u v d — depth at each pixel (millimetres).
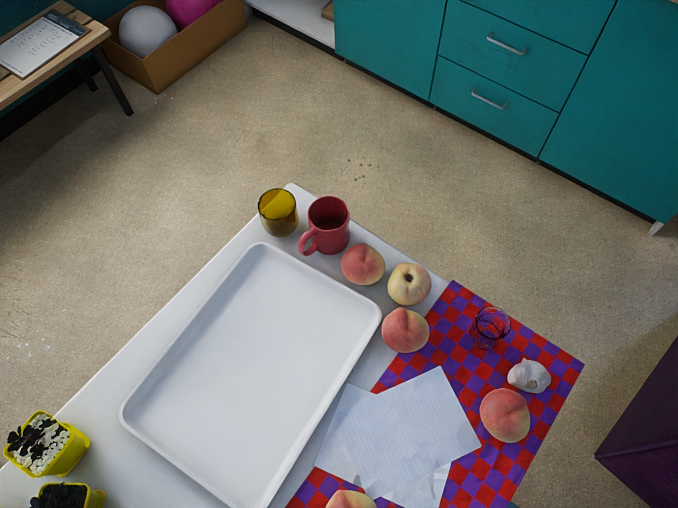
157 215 1969
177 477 832
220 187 2030
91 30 1902
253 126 2187
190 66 2350
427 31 1844
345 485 821
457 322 955
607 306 1753
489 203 1971
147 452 852
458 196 1990
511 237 1895
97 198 2014
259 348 934
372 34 2030
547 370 907
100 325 1750
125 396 898
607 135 1680
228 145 2137
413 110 2218
